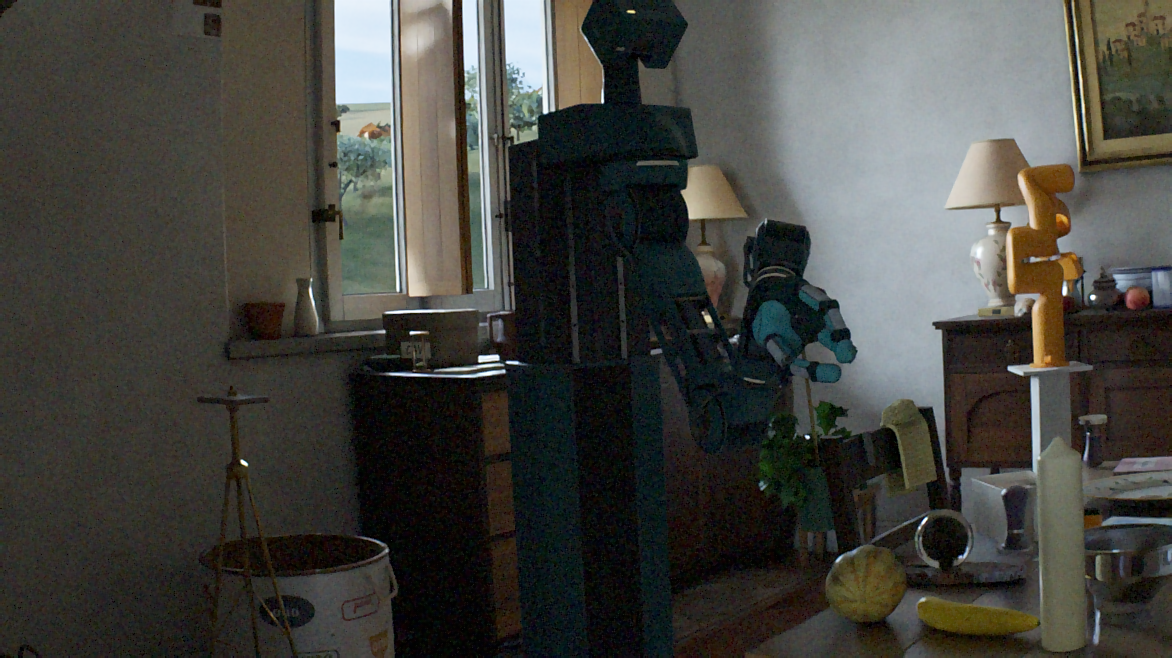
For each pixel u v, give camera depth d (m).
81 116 3.249
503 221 4.912
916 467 2.138
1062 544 1.227
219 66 3.661
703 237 5.215
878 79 5.099
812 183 5.260
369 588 3.049
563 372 1.966
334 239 4.214
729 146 5.501
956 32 4.904
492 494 3.672
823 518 2.021
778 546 5.045
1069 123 4.621
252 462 3.625
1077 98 4.556
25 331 3.046
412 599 3.795
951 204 4.485
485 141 4.897
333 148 4.245
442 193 4.307
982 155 4.463
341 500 3.895
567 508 1.947
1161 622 1.269
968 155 4.530
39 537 2.998
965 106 4.874
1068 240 4.608
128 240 3.348
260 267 3.874
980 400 4.290
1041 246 3.666
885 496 5.003
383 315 4.058
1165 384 3.898
